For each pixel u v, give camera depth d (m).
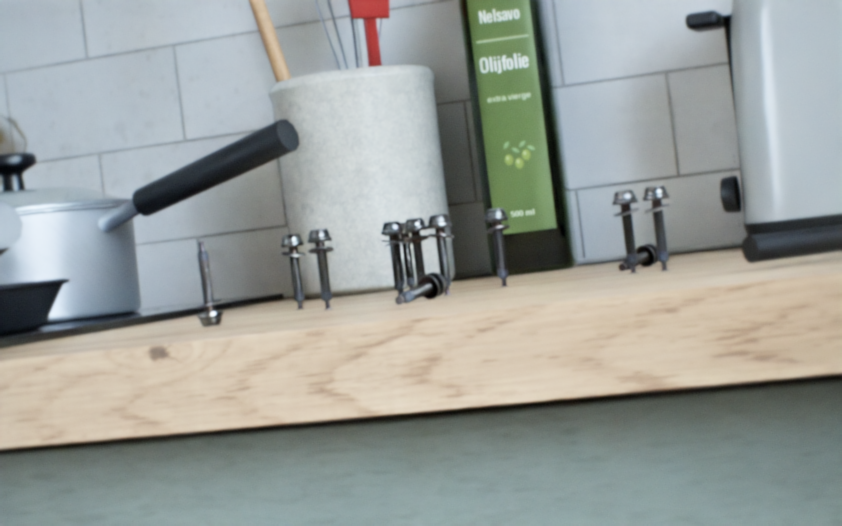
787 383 0.738
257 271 1.421
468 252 1.369
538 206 1.261
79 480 0.834
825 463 0.732
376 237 1.251
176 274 1.442
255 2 1.287
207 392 0.769
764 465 0.740
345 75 1.247
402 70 1.260
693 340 0.706
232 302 1.278
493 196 1.267
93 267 1.248
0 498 0.848
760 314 0.697
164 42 1.435
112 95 1.451
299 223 1.274
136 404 0.779
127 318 1.131
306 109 1.258
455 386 0.736
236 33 1.416
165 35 1.435
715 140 1.309
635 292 0.726
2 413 0.799
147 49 1.440
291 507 0.803
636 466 0.756
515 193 1.263
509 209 1.264
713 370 0.704
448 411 0.795
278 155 1.173
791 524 0.738
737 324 0.700
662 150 1.321
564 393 0.722
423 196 1.267
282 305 1.209
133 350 0.778
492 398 0.731
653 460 0.753
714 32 1.305
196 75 1.428
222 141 1.425
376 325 0.744
